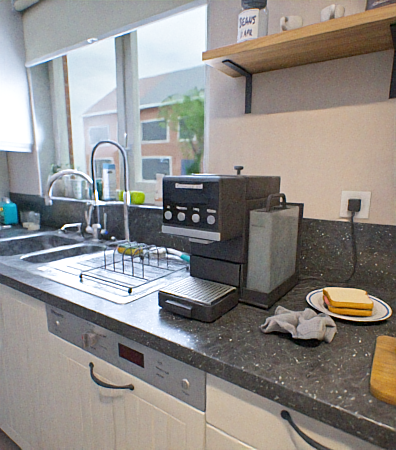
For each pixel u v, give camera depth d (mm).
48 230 1843
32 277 1011
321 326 598
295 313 680
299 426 524
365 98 911
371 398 480
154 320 726
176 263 1150
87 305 803
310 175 1032
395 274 925
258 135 1112
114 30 1383
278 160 1085
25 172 2046
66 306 842
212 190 676
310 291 925
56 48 1642
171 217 754
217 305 719
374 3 775
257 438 577
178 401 682
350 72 922
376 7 773
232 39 1110
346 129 951
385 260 934
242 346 621
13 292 1057
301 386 505
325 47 852
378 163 918
